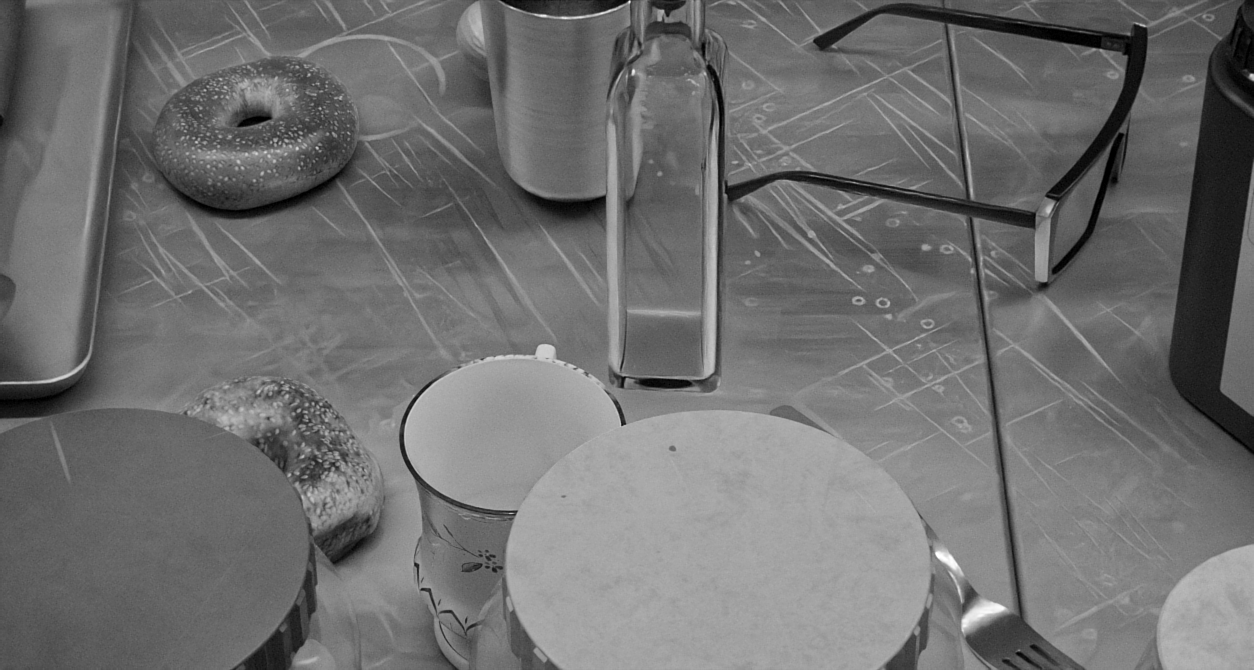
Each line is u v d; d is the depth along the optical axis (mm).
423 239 1529
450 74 1612
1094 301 1498
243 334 1485
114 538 1136
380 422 1446
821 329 1486
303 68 1579
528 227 1534
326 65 1618
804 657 1097
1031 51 1623
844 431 1441
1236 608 1152
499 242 1527
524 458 1347
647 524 1140
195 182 1532
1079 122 1585
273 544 1134
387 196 1550
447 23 1640
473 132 1582
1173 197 1547
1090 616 1365
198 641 1103
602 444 1167
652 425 1174
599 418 1312
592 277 1510
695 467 1159
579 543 1134
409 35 1634
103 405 1454
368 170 1563
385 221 1538
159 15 1646
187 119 1547
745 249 1523
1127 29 1635
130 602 1116
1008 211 1475
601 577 1123
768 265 1515
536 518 1142
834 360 1472
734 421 1175
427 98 1600
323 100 1559
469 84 1607
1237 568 1165
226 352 1477
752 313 1493
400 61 1620
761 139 1577
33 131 1581
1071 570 1383
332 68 1616
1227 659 1135
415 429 1302
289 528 1139
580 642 1102
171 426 1174
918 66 1615
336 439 1398
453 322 1490
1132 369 1467
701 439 1169
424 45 1628
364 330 1486
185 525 1140
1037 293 1502
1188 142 1575
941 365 1469
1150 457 1429
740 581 1121
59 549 1133
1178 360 1445
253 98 1577
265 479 1156
